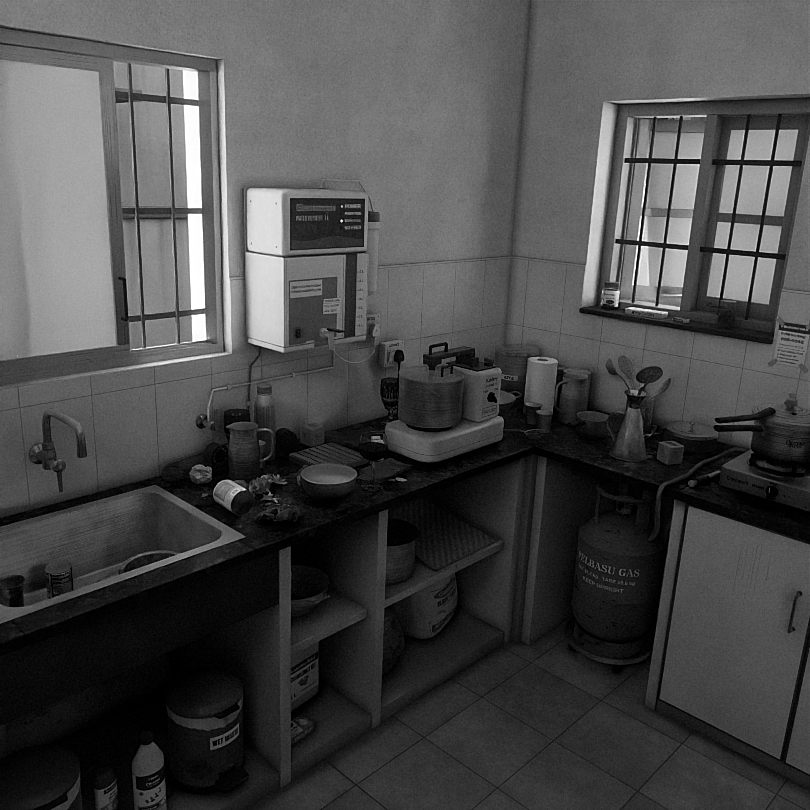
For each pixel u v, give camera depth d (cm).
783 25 263.5
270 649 225.6
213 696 221.4
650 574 287.4
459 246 329.5
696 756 255.7
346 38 264.0
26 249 210.4
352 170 278.6
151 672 264.3
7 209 204.8
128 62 222.5
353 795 234.1
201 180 248.4
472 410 281.1
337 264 255.0
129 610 183.4
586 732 264.8
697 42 283.9
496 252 348.5
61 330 222.0
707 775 247.6
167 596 190.3
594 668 299.8
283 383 276.5
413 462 269.0
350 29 264.4
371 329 295.7
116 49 214.1
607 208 333.0
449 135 310.3
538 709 275.3
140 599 181.2
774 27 265.5
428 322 324.9
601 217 331.5
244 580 206.9
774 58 267.1
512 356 338.6
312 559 268.6
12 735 233.0
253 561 207.7
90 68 210.9
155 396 241.3
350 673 264.7
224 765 224.9
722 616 250.8
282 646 222.5
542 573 307.6
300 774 241.4
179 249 450.7
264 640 227.0
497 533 304.6
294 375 277.9
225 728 221.9
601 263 339.4
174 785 227.3
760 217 296.2
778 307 291.6
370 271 279.7
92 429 228.8
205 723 218.0
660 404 317.8
